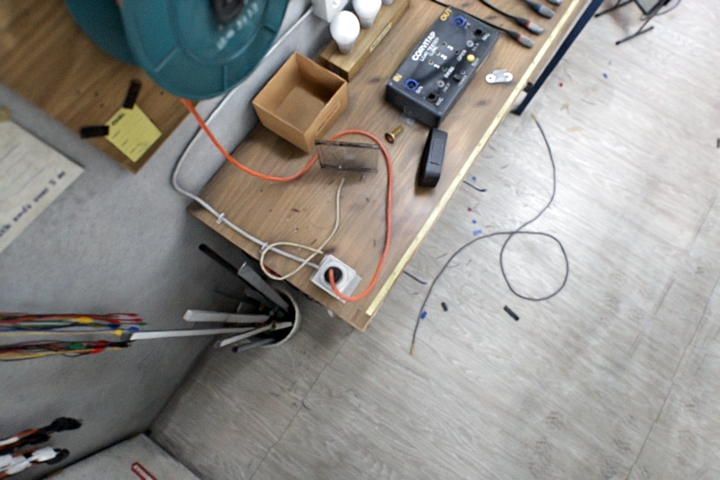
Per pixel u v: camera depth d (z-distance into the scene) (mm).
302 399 1603
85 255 716
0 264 576
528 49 1031
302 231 900
